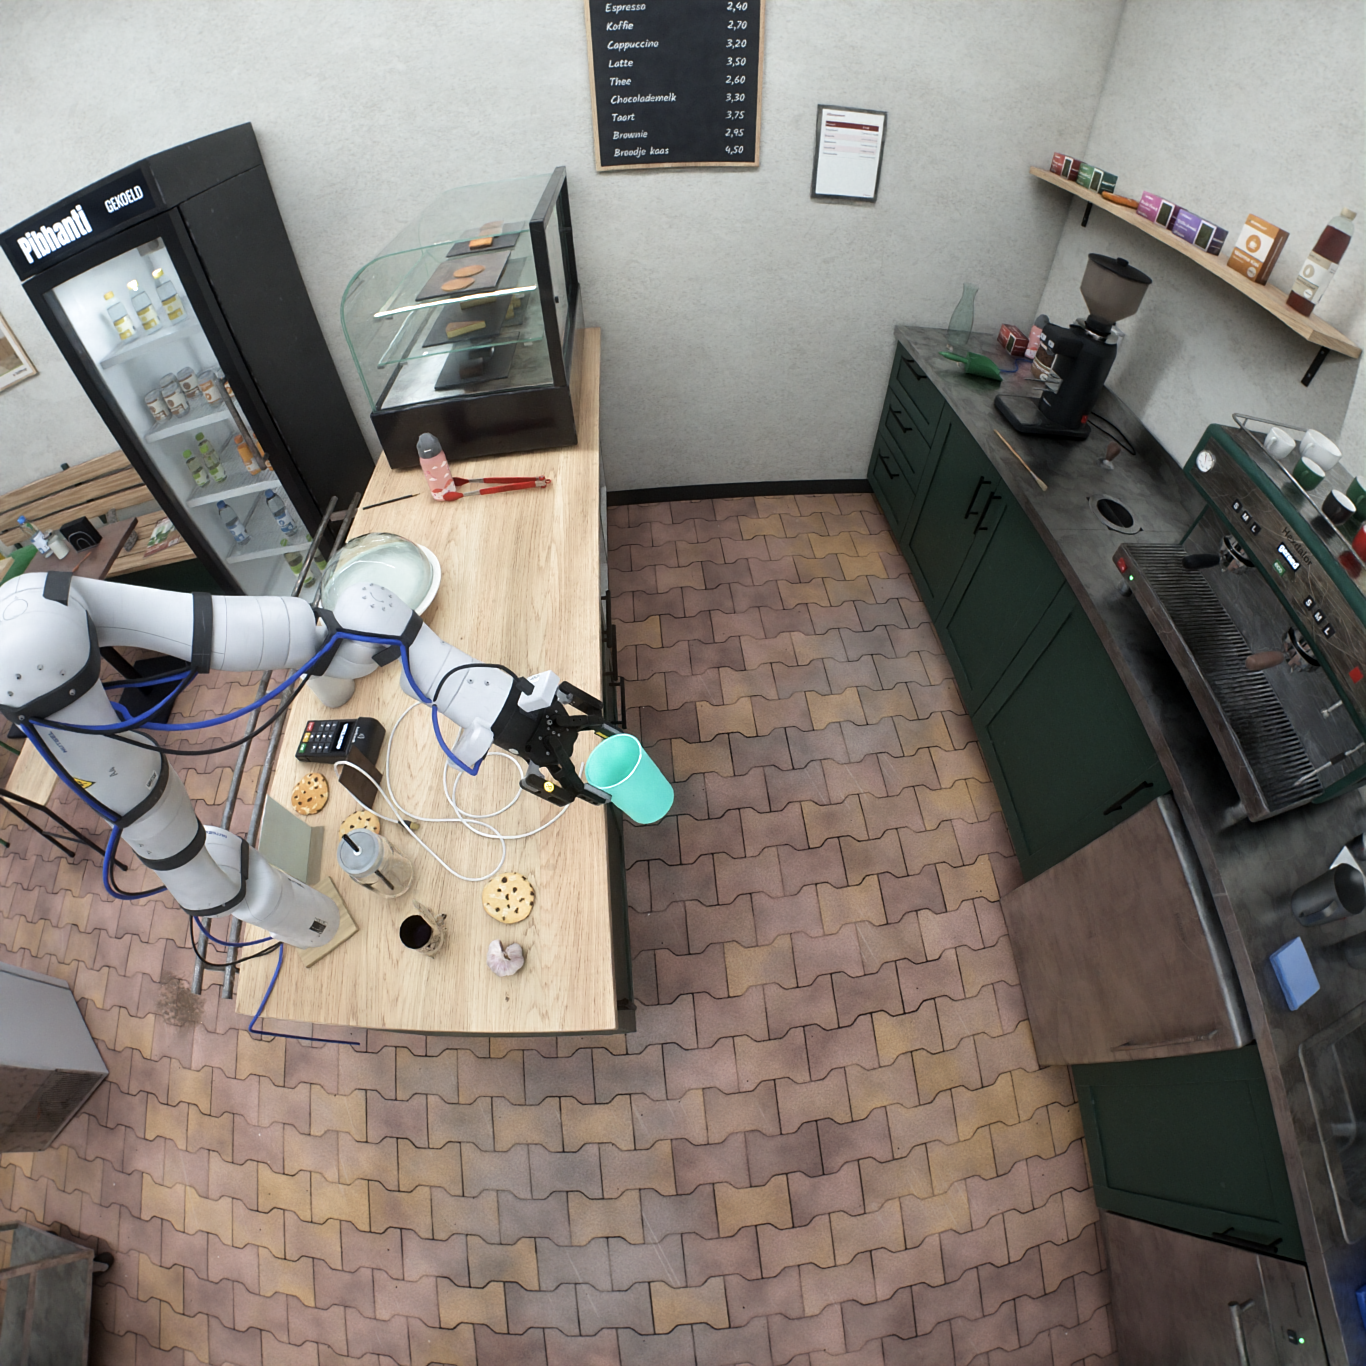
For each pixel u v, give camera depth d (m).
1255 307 1.021
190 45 0.903
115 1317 0.839
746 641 2.308
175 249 1.017
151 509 2.312
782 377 2.272
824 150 1.505
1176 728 1.039
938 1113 1.365
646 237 1.757
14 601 0.285
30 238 0.833
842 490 2.796
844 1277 1.115
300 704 1.109
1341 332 0.799
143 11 0.775
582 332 1.857
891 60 1.245
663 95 1.342
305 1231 1.132
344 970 0.822
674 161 1.528
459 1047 1.501
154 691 2.182
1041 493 1.462
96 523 2.283
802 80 1.318
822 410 2.414
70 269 0.942
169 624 0.407
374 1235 1.156
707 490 2.742
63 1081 1.124
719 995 1.598
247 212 1.250
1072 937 1.289
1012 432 1.634
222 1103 1.321
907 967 1.618
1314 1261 0.441
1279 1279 0.497
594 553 1.323
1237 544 0.906
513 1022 0.791
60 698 0.309
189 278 1.093
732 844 1.860
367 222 1.552
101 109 0.943
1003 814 1.880
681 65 1.264
